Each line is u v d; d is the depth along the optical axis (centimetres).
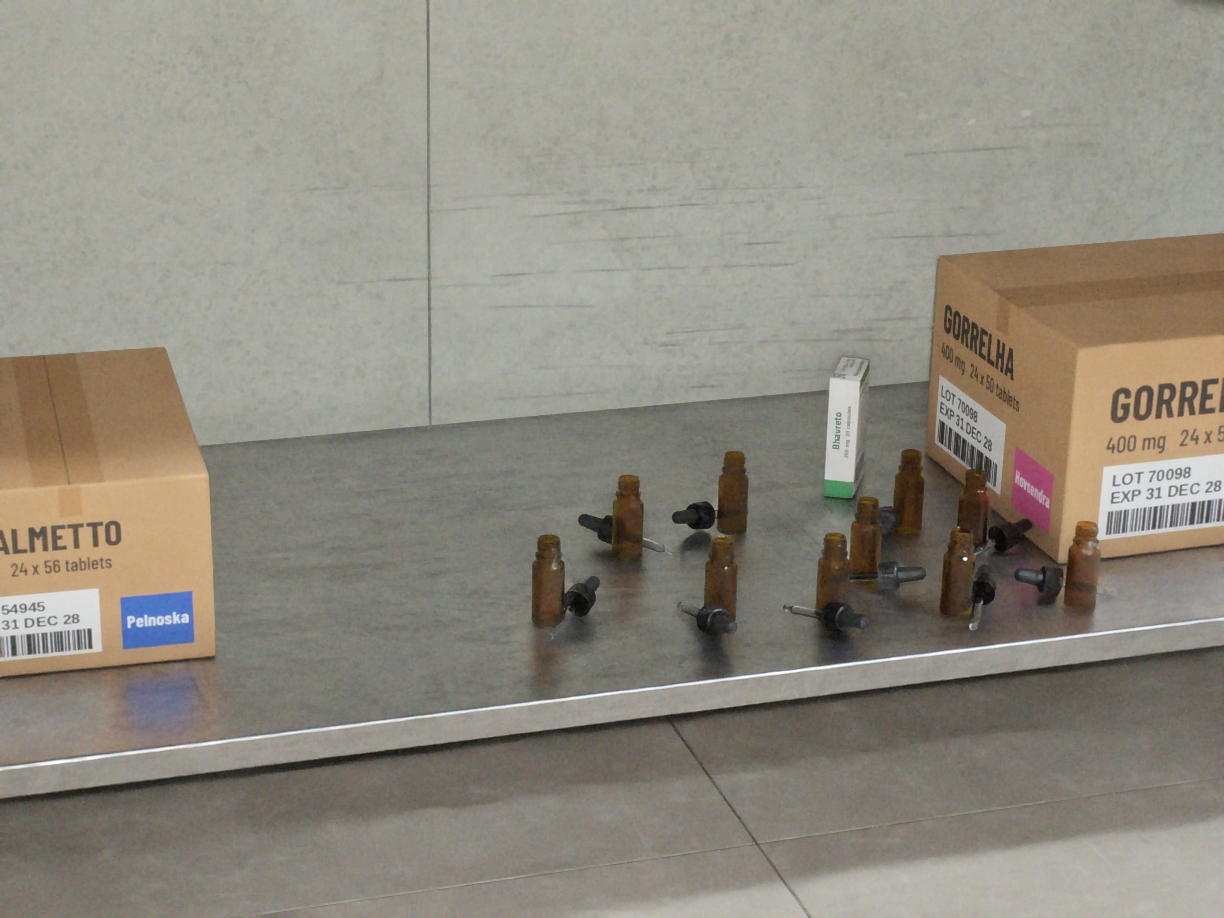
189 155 216.1
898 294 241.4
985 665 187.3
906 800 211.0
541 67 222.7
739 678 181.4
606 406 236.4
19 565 175.8
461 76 220.8
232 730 172.0
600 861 200.8
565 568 198.2
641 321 234.3
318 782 211.8
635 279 232.6
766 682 182.0
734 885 197.9
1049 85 238.3
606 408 236.4
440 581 195.5
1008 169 240.2
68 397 190.8
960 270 212.6
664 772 214.7
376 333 226.9
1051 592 194.4
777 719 224.2
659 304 234.3
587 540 203.5
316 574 196.2
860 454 214.4
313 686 178.4
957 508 211.4
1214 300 206.0
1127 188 244.8
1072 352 195.1
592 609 191.3
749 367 239.4
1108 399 196.7
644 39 224.6
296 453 219.8
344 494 211.4
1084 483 198.7
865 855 202.6
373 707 175.6
